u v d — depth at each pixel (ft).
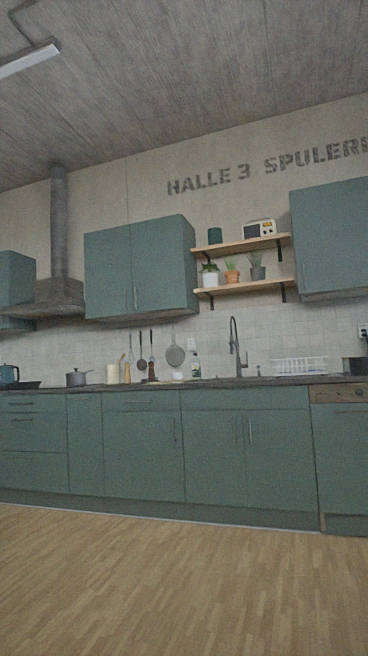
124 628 4.344
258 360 8.794
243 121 9.390
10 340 11.482
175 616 4.513
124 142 9.982
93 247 9.373
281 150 9.087
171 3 6.143
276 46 7.132
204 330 9.325
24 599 5.009
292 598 4.721
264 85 8.171
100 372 10.257
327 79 8.068
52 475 8.228
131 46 6.954
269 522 6.759
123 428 7.723
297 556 5.750
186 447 7.216
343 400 6.327
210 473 7.007
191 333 9.437
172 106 8.689
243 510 6.939
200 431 7.148
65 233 10.525
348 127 8.581
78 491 7.962
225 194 9.492
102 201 10.793
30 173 11.218
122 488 7.609
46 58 6.872
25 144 9.774
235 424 6.928
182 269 8.470
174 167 10.073
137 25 6.518
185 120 9.224
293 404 6.604
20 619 4.587
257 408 6.816
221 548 6.164
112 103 8.462
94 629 4.350
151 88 8.073
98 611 4.685
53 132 9.361
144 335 9.891
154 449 7.442
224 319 9.171
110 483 7.714
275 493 6.571
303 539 6.290
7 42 6.670
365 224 7.208
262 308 8.872
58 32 6.547
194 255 9.433
